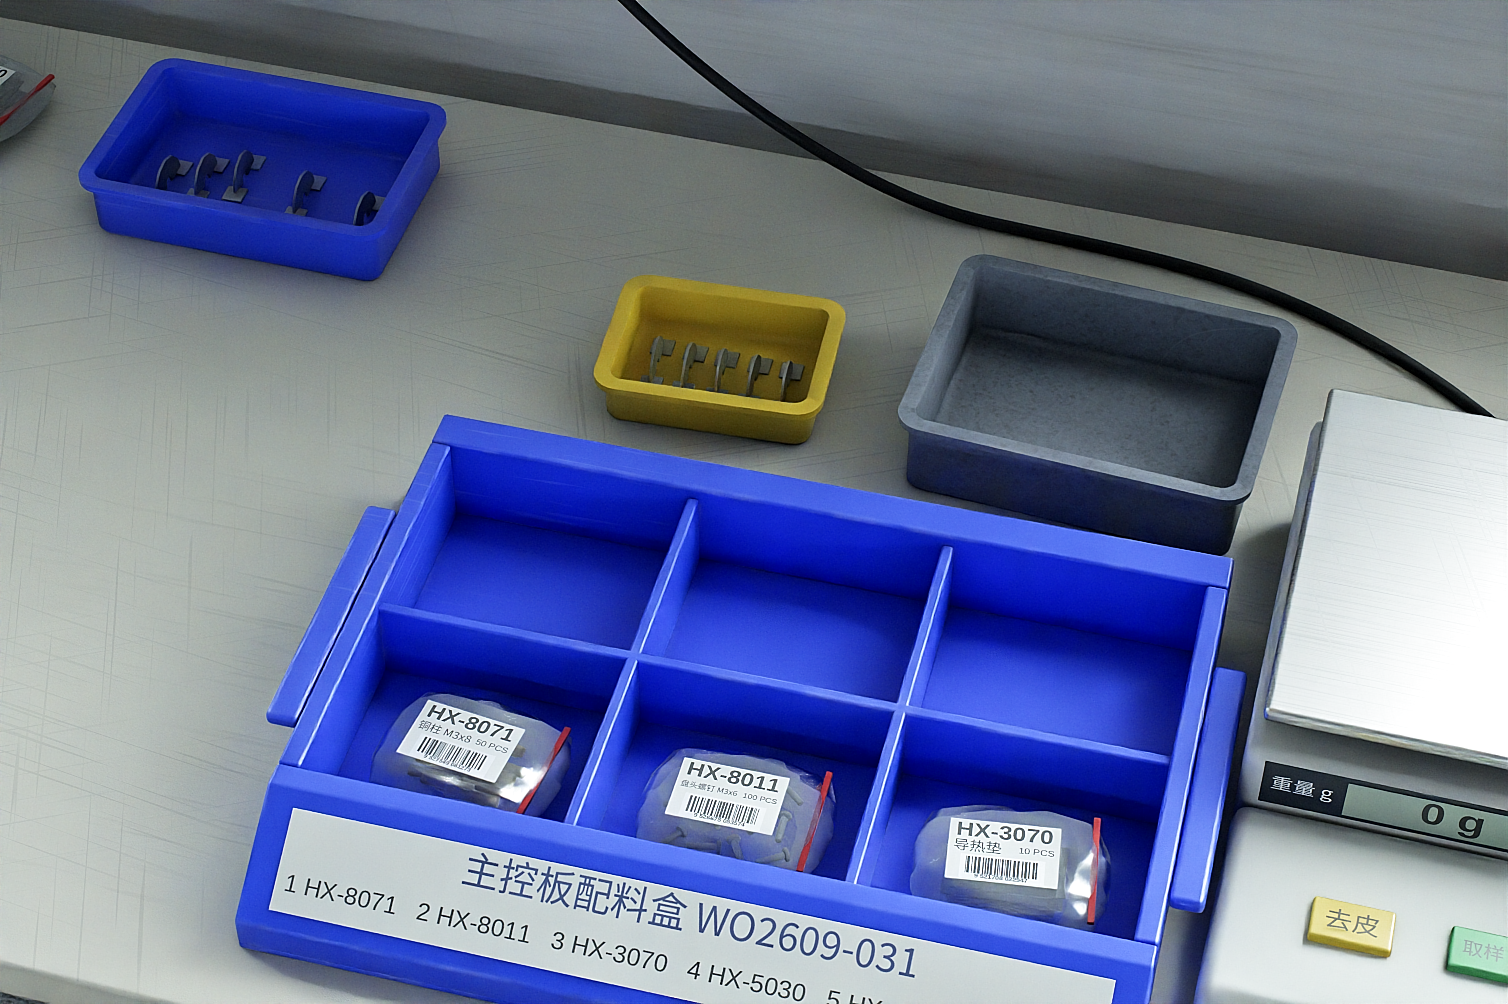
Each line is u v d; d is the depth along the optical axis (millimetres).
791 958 1271
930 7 1683
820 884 1280
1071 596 1435
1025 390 1574
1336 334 1611
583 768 1390
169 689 1430
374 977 1312
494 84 1812
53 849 1362
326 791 1316
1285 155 1688
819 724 1377
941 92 1723
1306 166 1689
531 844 1297
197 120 1734
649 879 1287
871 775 1387
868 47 1715
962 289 1561
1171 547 1423
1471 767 1307
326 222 1614
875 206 1687
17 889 1346
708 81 1679
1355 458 1415
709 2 1724
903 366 1593
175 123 1733
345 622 1388
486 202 1689
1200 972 1273
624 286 1593
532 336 1609
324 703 1352
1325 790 1314
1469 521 1386
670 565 1422
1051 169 1741
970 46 1695
